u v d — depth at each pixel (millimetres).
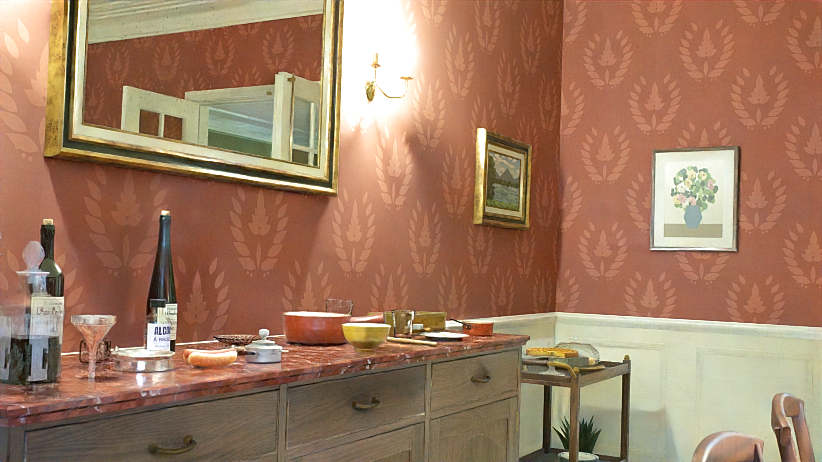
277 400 1971
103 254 2235
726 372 4498
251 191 2722
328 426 2142
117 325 2276
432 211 3722
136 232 2327
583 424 4719
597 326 4849
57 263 2117
